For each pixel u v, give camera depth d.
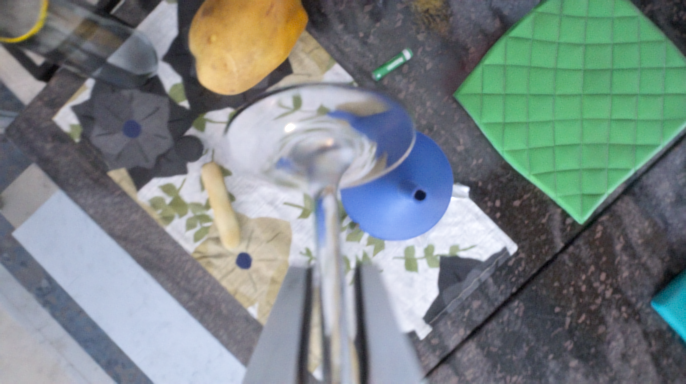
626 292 0.393
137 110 0.381
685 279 0.376
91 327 1.332
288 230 0.390
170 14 0.374
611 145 0.376
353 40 0.376
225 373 1.079
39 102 0.382
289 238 0.390
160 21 0.374
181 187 0.387
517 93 0.372
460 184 0.382
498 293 0.394
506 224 0.389
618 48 0.369
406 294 0.394
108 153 0.385
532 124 0.374
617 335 0.397
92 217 0.391
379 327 0.082
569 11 0.366
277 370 0.071
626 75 0.370
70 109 0.382
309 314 0.087
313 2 0.373
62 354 0.586
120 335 1.072
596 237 0.389
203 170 0.367
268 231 0.390
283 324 0.082
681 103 0.372
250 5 0.301
